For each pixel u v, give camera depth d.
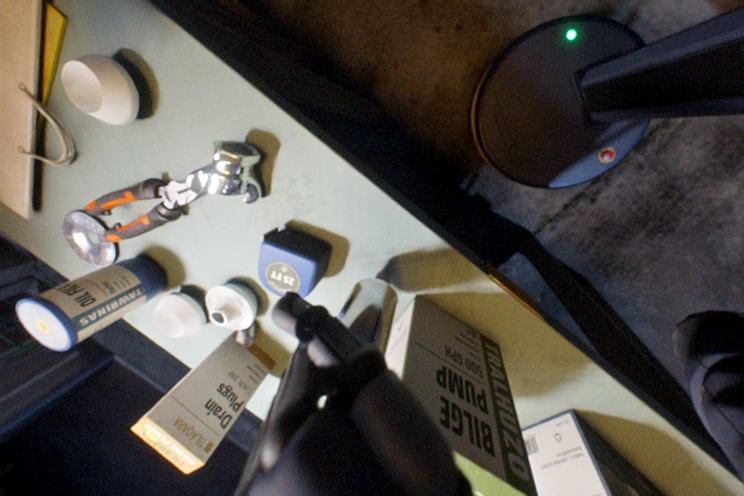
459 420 0.173
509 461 0.167
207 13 0.417
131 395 2.056
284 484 0.060
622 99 0.499
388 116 0.990
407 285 0.267
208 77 0.236
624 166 0.892
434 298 0.266
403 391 0.081
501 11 0.820
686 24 0.747
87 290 0.263
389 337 0.187
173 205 0.272
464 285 0.254
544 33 0.605
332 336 0.098
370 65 0.944
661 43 0.392
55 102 0.279
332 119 1.035
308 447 0.065
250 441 1.937
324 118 1.040
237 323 0.303
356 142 1.047
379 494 0.057
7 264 1.646
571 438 0.258
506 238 1.055
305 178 0.250
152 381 1.930
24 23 0.241
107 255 0.333
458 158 0.990
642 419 0.264
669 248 0.948
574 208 0.967
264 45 0.606
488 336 0.268
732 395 0.127
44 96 0.274
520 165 0.706
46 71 0.263
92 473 2.757
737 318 0.190
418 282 0.263
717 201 0.872
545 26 0.601
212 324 0.347
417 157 1.019
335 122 1.037
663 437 0.266
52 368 1.688
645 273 0.993
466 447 0.160
